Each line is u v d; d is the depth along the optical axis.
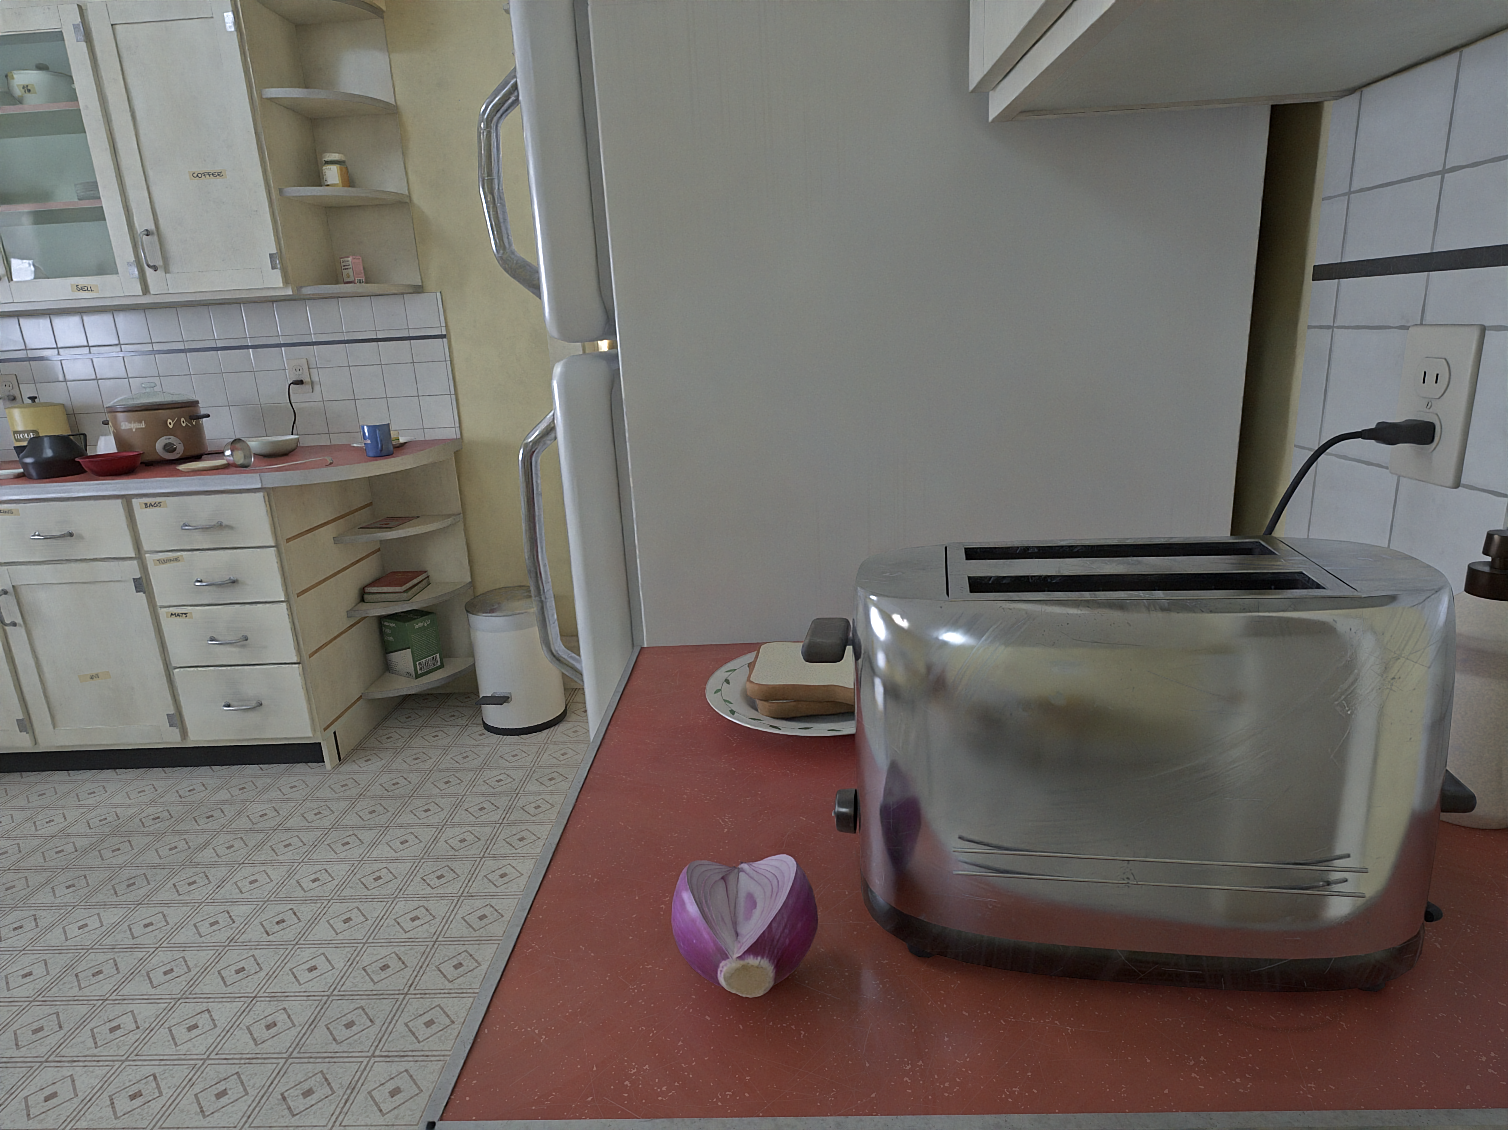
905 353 0.842
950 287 0.825
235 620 2.488
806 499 0.884
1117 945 0.403
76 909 2.040
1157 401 0.846
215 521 2.412
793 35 0.773
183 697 2.559
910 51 0.773
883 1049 0.390
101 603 2.497
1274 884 0.380
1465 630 0.503
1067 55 0.569
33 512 2.423
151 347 2.903
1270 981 0.392
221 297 2.567
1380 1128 0.341
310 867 2.155
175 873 2.161
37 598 2.500
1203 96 0.722
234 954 1.858
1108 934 0.402
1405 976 0.415
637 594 0.934
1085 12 0.517
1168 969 0.398
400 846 2.224
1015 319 0.830
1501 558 0.501
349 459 2.546
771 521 0.891
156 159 2.460
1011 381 0.846
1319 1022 0.392
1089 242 0.810
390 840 2.253
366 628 2.904
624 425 0.886
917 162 0.797
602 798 0.614
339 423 2.950
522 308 2.837
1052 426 0.856
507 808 2.376
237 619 2.487
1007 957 0.416
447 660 3.104
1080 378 0.843
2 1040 1.656
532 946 0.469
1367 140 0.709
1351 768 0.366
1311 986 0.390
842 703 0.696
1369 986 0.401
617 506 0.905
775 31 0.773
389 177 2.735
